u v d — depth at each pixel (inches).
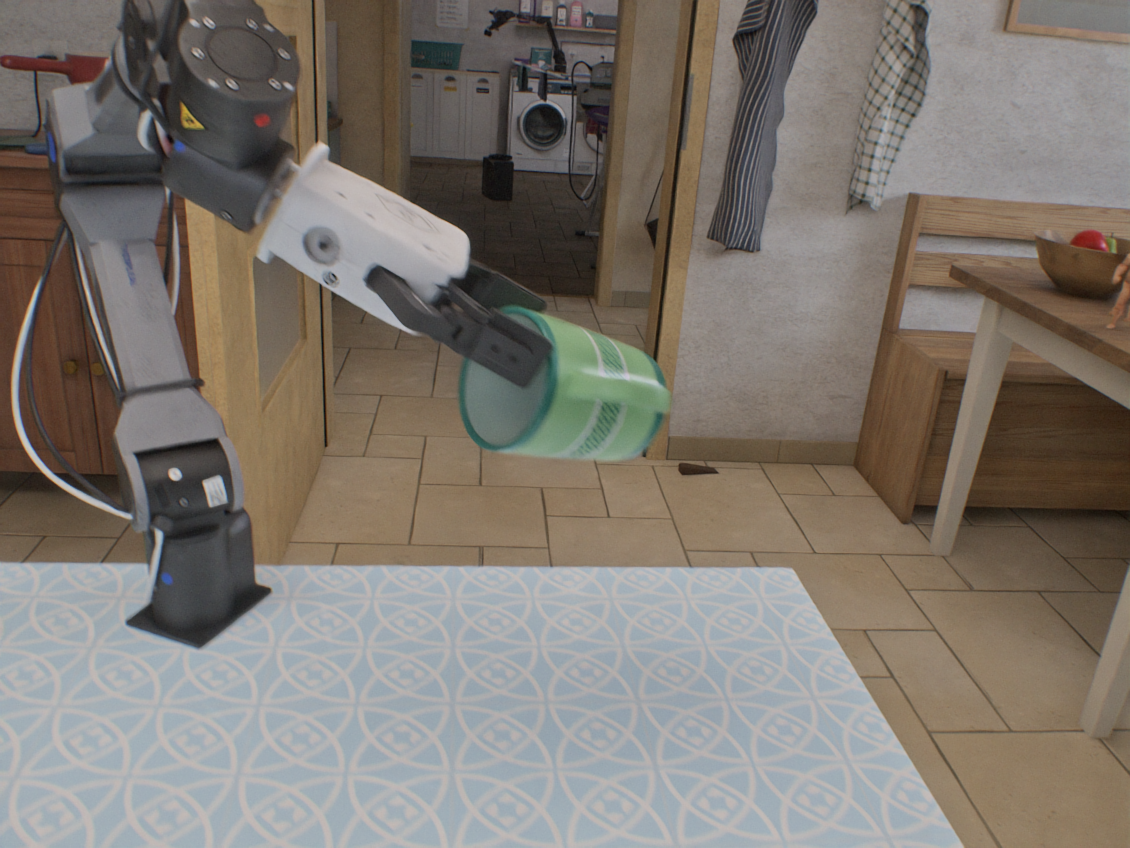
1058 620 86.29
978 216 103.47
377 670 28.88
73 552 84.96
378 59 158.46
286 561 86.31
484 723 27.01
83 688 27.06
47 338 84.90
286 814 23.32
